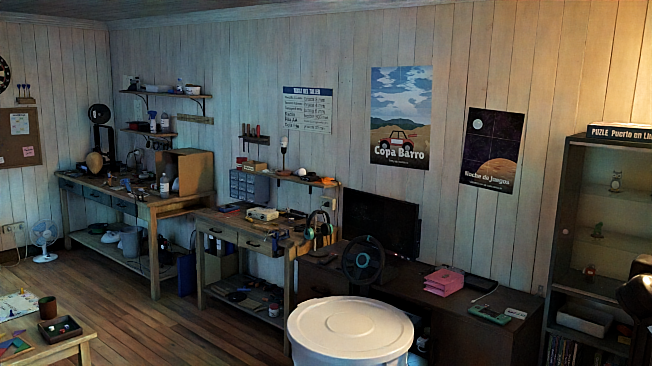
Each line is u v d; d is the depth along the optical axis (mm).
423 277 2688
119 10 4020
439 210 2847
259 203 3871
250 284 3803
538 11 2349
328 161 3343
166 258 4127
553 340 2235
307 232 2907
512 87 2478
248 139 3784
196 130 4279
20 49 4450
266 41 3568
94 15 4438
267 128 3691
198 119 4039
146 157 4889
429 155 2834
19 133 4534
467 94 2636
